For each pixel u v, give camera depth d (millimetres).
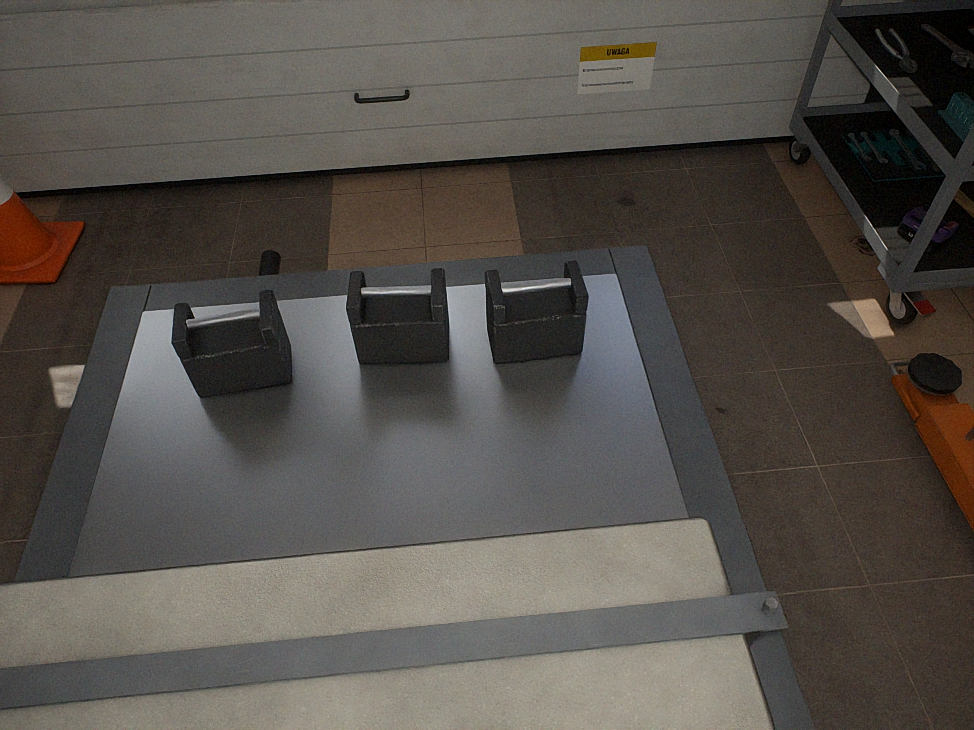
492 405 1597
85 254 2403
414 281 1855
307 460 1518
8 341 2166
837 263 2301
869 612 1605
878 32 2169
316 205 2538
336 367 1674
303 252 2386
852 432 1902
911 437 1888
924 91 1989
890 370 2028
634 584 1006
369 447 1535
